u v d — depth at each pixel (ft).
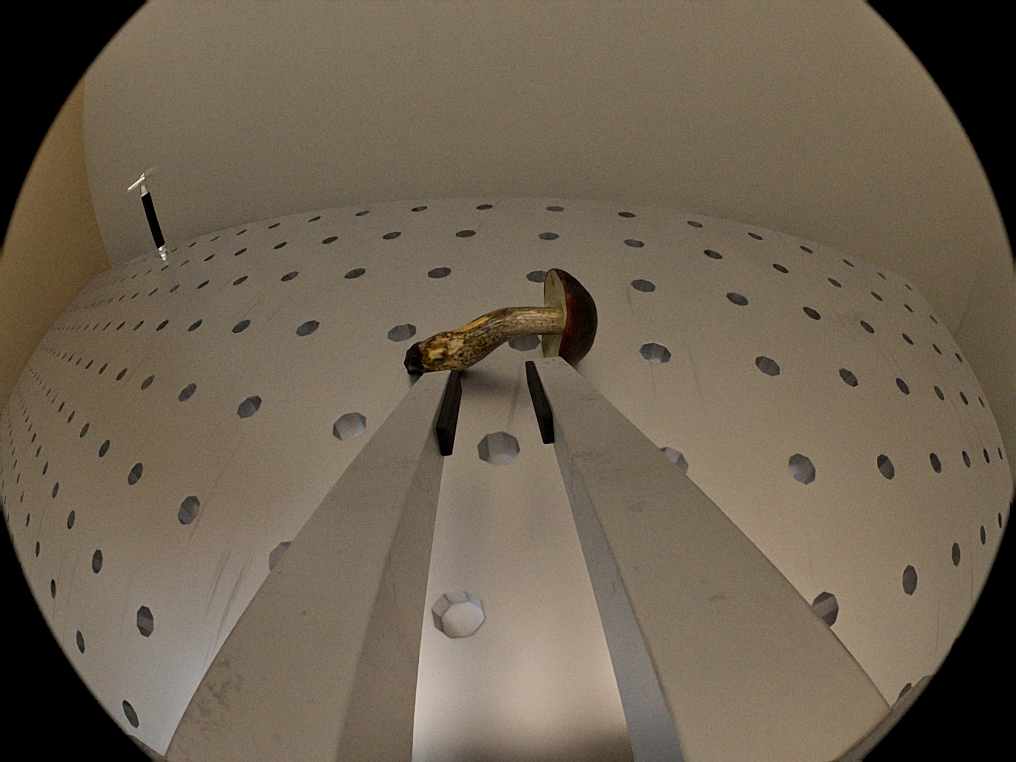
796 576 0.247
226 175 1.220
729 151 0.945
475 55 0.883
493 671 0.229
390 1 0.733
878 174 0.744
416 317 0.552
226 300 0.665
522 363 0.470
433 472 0.202
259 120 1.046
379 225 0.847
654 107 0.914
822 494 0.301
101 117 0.758
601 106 0.951
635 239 0.723
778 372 0.443
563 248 0.693
